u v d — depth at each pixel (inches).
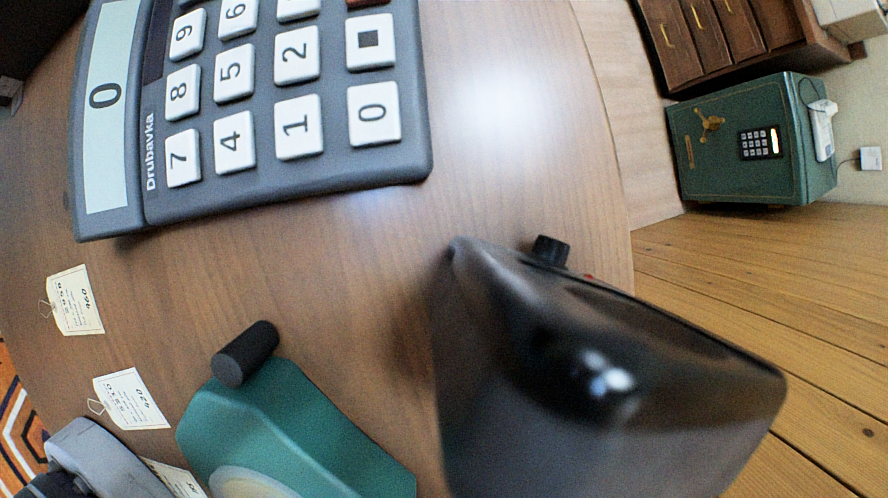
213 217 4.35
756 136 24.62
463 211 4.85
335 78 3.65
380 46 3.46
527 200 4.94
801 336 9.65
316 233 4.64
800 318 10.81
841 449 3.50
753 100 23.44
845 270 11.22
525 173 4.87
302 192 3.94
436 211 4.80
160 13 2.89
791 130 19.49
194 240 4.36
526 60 4.57
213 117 3.48
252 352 3.75
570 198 5.02
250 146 3.48
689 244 29.97
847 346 6.74
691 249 28.33
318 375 5.01
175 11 2.97
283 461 3.46
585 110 4.81
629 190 42.75
